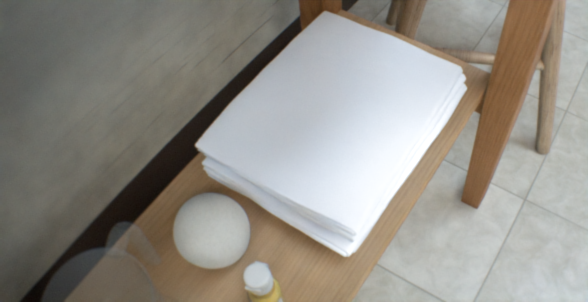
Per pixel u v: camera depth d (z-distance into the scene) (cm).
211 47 79.6
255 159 51.6
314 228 49.9
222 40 81.4
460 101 63.9
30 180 57.0
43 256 63.2
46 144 57.4
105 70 61.8
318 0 69.4
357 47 62.0
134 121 70.6
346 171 51.2
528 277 78.5
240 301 47.3
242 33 85.4
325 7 70.4
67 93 57.6
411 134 54.3
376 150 52.9
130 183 74.7
